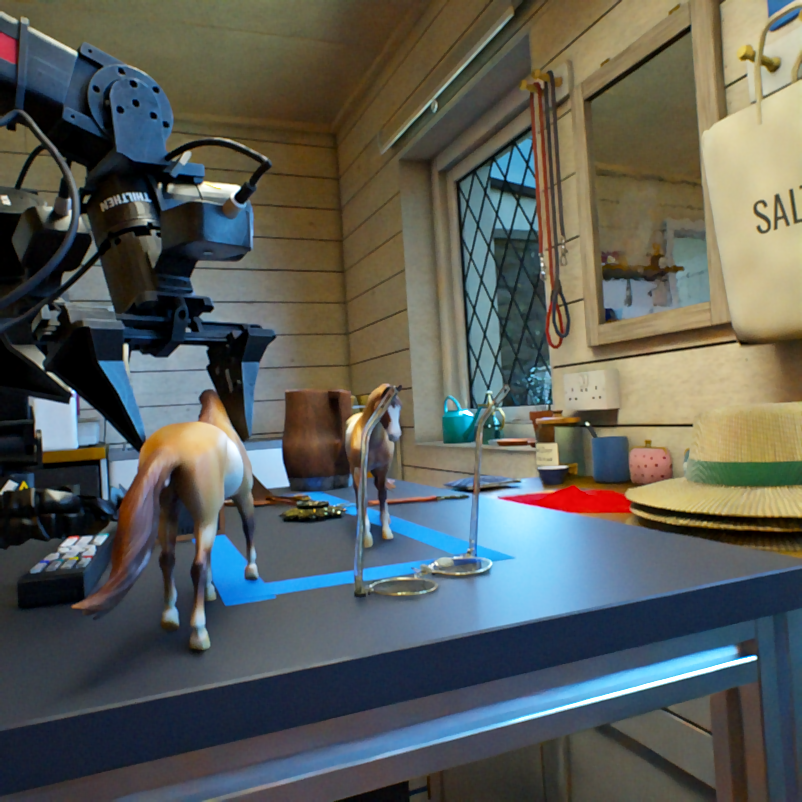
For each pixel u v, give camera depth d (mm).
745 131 1023
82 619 447
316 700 340
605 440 1403
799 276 978
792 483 791
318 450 1126
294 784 345
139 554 341
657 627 423
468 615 405
